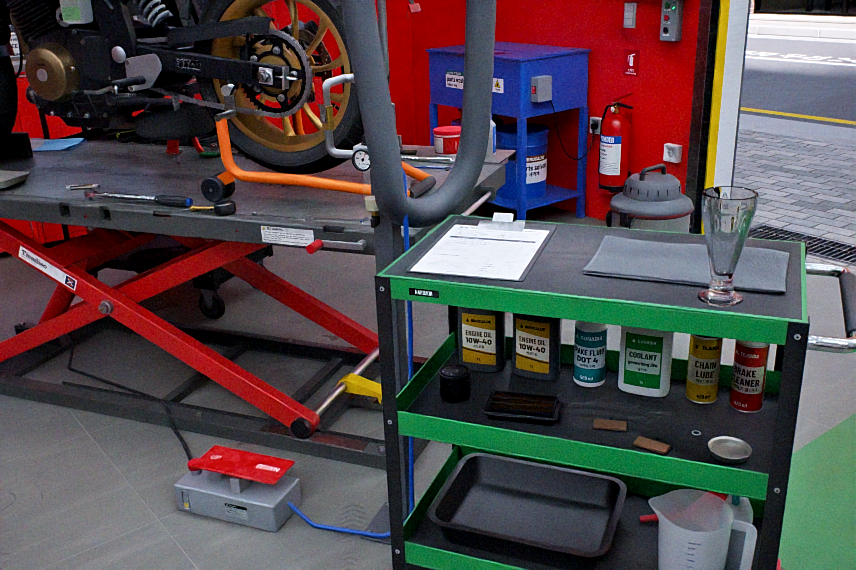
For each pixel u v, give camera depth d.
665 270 1.581
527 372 1.934
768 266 1.565
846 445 2.576
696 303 1.445
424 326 3.502
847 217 4.642
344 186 2.393
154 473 2.573
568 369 1.975
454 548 1.893
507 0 4.905
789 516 2.272
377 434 2.733
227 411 2.781
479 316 1.928
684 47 4.062
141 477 2.556
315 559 2.181
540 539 1.908
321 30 2.424
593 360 1.865
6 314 3.789
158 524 2.340
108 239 2.999
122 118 2.764
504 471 2.089
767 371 1.831
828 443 2.590
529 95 4.300
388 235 1.961
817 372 3.012
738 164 5.811
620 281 1.552
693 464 1.522
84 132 3.784
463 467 2.070
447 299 1.590
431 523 1.978
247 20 2.389
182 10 2.375
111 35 2.541
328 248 2.256
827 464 2.488
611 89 4.470
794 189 5.191
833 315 3.456
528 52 4.423
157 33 2.772
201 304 3.633
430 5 5.455
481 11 1.874
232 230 2.353
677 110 4.181
